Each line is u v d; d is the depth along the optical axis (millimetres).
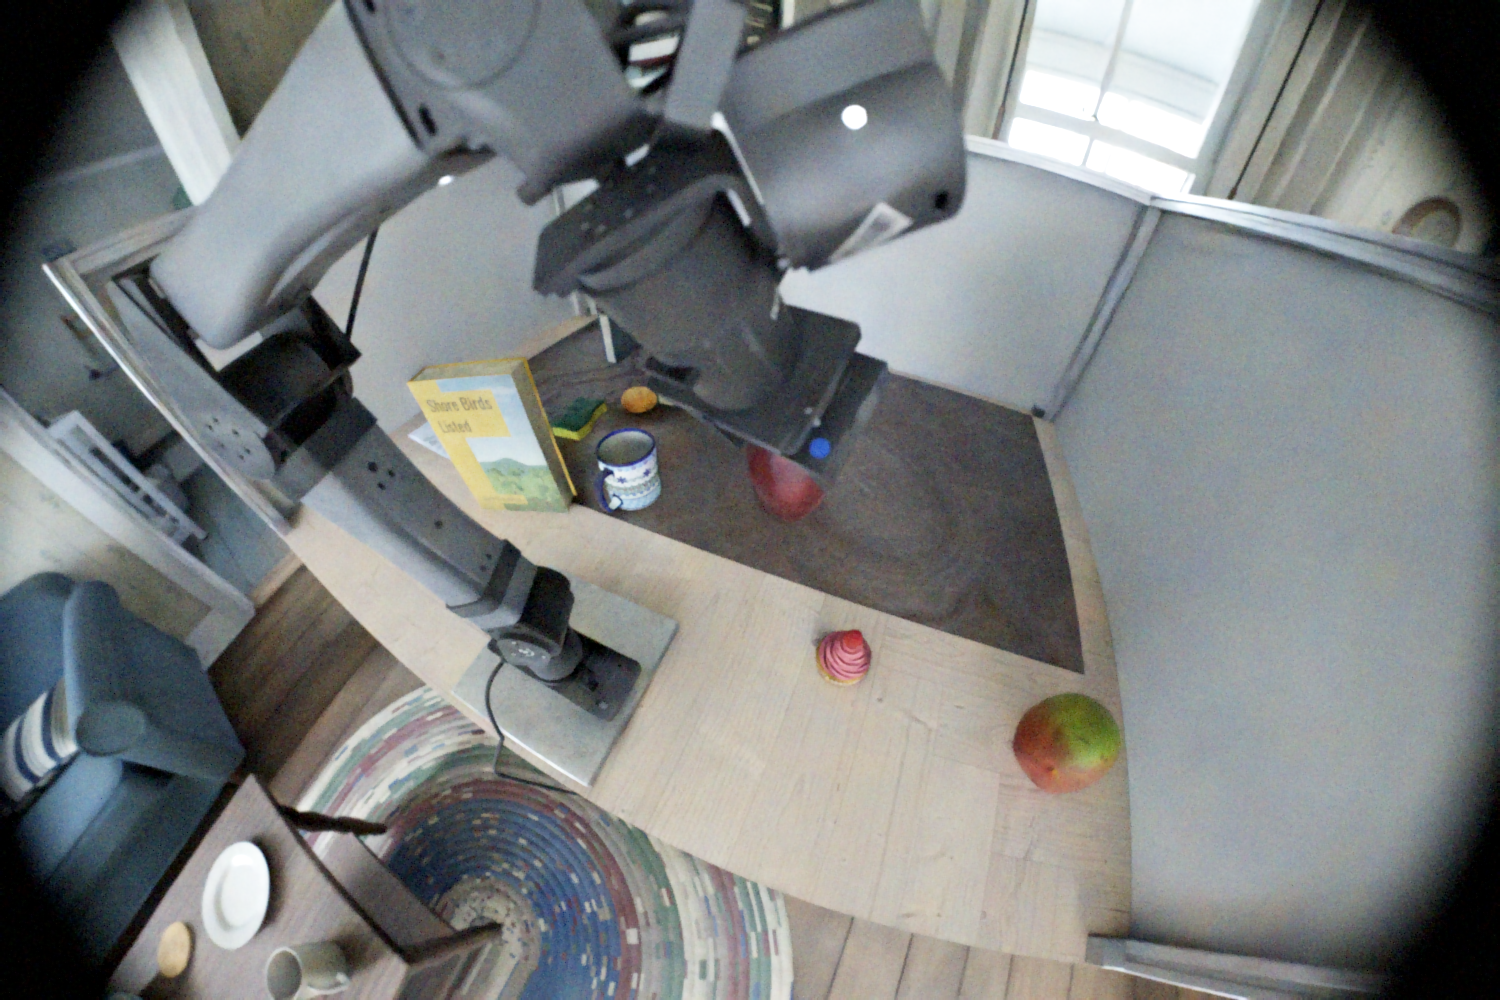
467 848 764
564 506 583
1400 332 122
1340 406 180
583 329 1101
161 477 1464
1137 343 536
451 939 491
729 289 123
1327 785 129
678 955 657
